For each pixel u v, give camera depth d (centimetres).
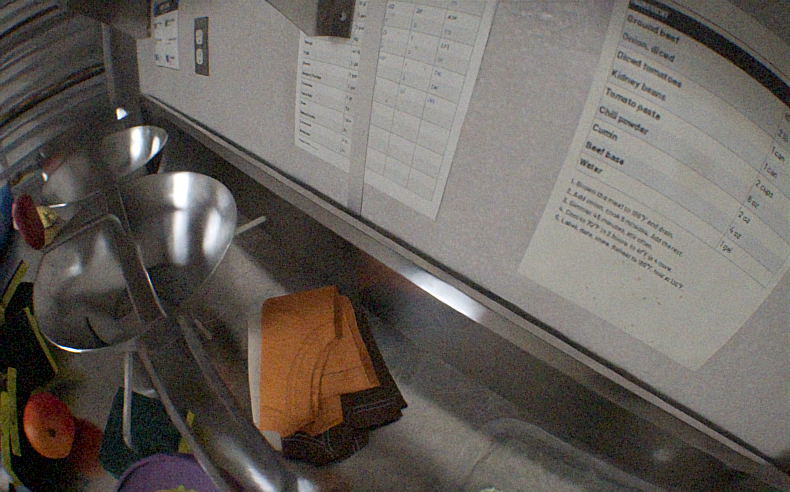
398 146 28.8
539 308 28.9
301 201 36.0
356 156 32.3
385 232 35.9
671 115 14.7
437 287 29.9
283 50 30.5
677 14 10.9
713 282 17.3
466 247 30.5
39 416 10.3
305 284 38.9
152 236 30.7
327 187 37.9
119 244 20.4
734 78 10.4
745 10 7.2
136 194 28.7
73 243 21.1
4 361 11.0
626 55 14.6
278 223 40.7
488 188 26.0
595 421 25.7
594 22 14.7
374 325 36.4
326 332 30.5
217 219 30.1
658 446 22.2
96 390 20.2
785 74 7.2
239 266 38.7
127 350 18.3
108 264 25.8
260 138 41.4
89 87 71.6
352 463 24.3
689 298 19.2
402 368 32.9
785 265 12.2
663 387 23.9
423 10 20.4
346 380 27.8
